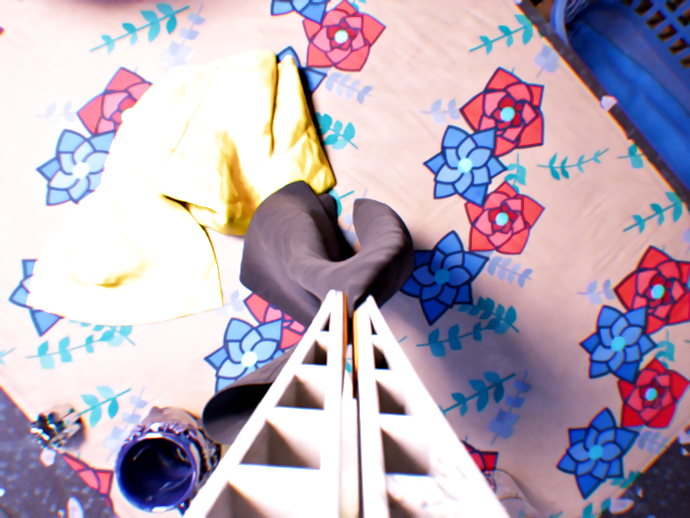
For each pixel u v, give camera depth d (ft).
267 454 0.293
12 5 1.755
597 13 3.115
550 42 1.895
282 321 1.797
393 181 1.837
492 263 1.855
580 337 1.872
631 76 3.059
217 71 1.685
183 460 1.722
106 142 1.768
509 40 1.880
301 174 1.720
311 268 0.675
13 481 1.720
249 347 1.787
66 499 1.732
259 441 0.272
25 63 1.754
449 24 1.866
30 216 1.744
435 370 1.831
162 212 1.757
